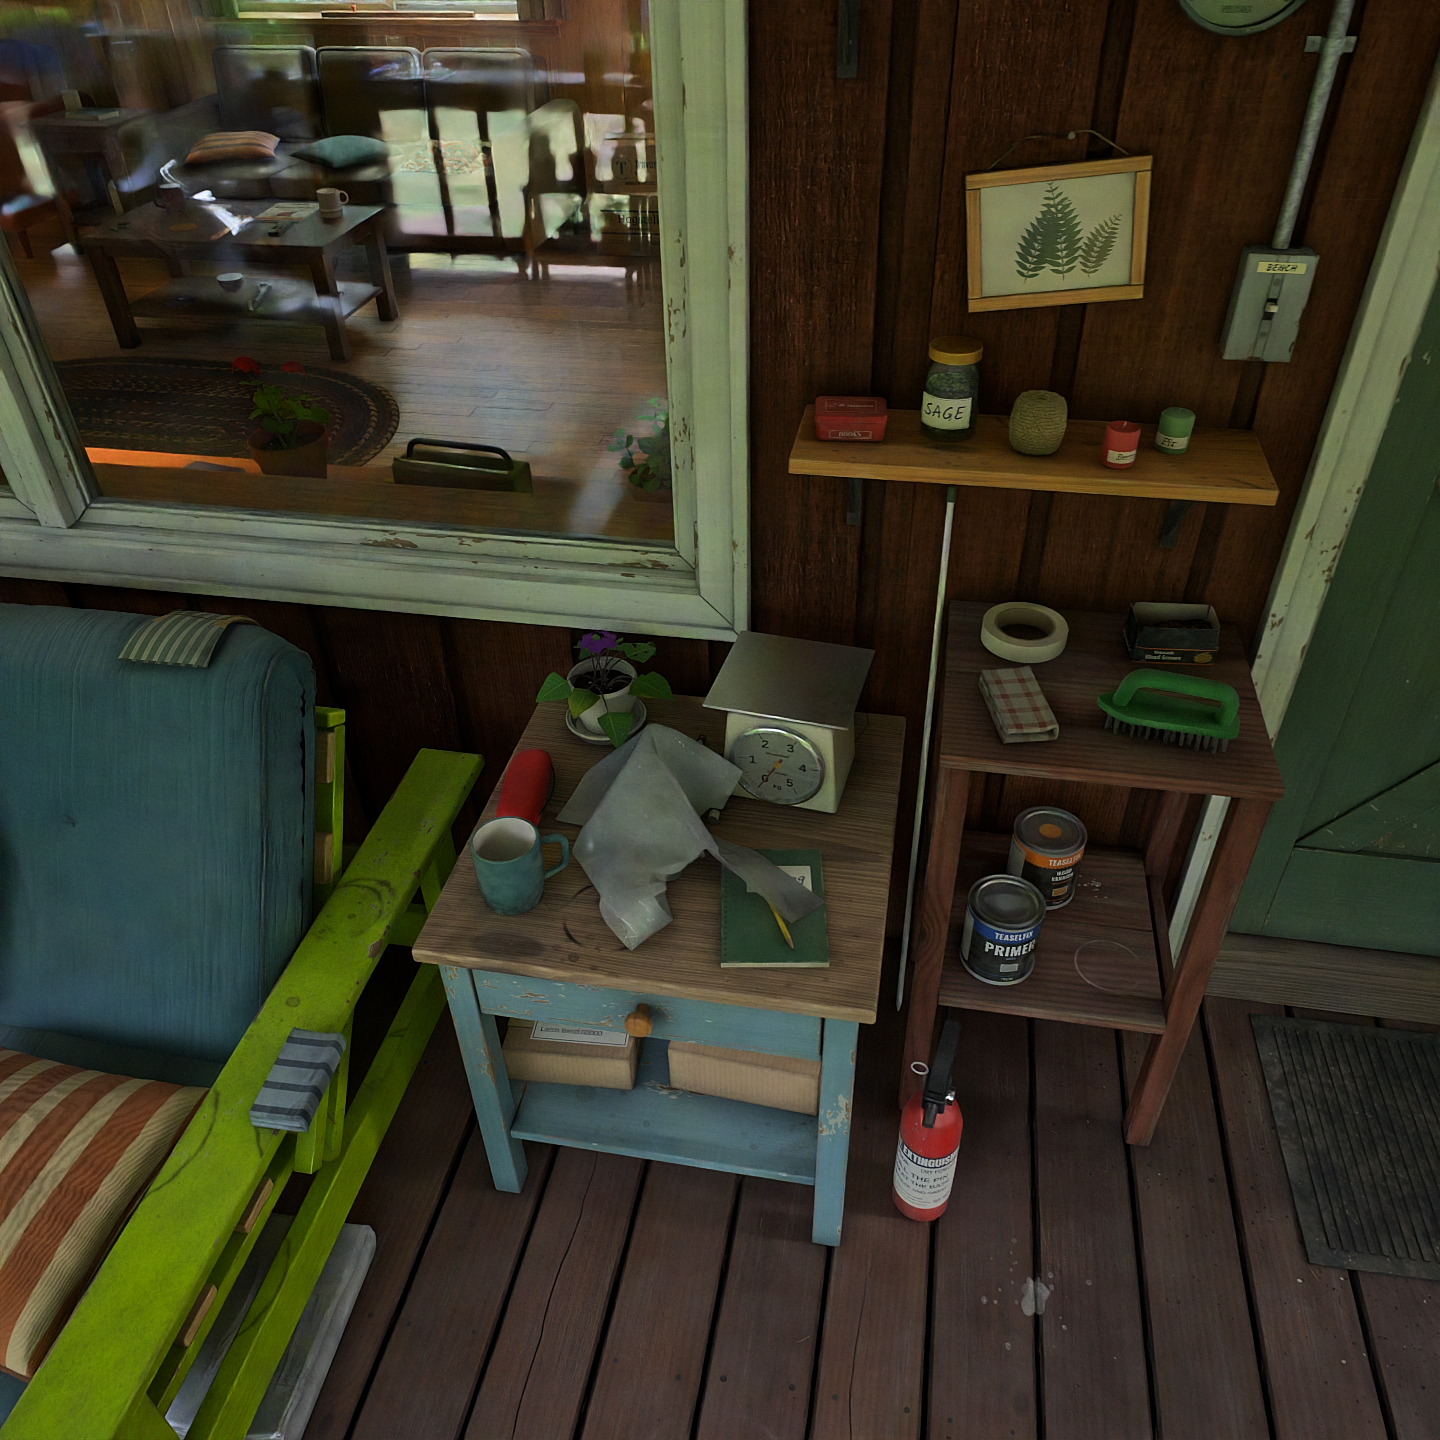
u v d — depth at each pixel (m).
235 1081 1.326
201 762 1.387
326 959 1.466
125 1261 1.161
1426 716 1.790
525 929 1.421
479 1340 1.580
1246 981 2.036
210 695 1.375
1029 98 1.271
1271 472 1.474
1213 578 1.576
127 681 1.385
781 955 1.370
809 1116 1.669
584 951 1.392
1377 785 1.883
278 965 1.466
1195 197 1.301
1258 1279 1.631
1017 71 1.258
